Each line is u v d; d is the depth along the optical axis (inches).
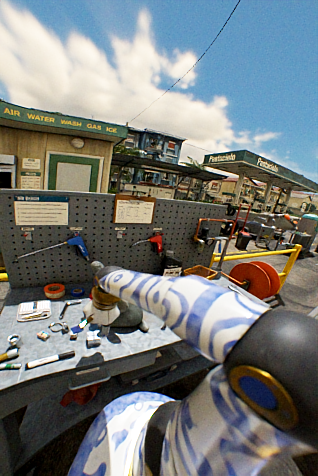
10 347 17.50
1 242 25.26
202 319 5.67
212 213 43.18
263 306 5.74
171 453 7.19
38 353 17.59
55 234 29.09
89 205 29.83
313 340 3.77
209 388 5.55
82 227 30.82
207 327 5.41
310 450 3.65
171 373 34.98
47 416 24.11
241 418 4.24
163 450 7.50
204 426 5.53
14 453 19.88
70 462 26.47
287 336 4.00
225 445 4.92
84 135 96.01
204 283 7.17
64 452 27.13
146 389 30.43
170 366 34.67
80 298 30.05
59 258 31.03
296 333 4.04
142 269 40.60
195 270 48.68
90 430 13.20
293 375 3.32
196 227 42.69
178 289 7.02
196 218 41.57
